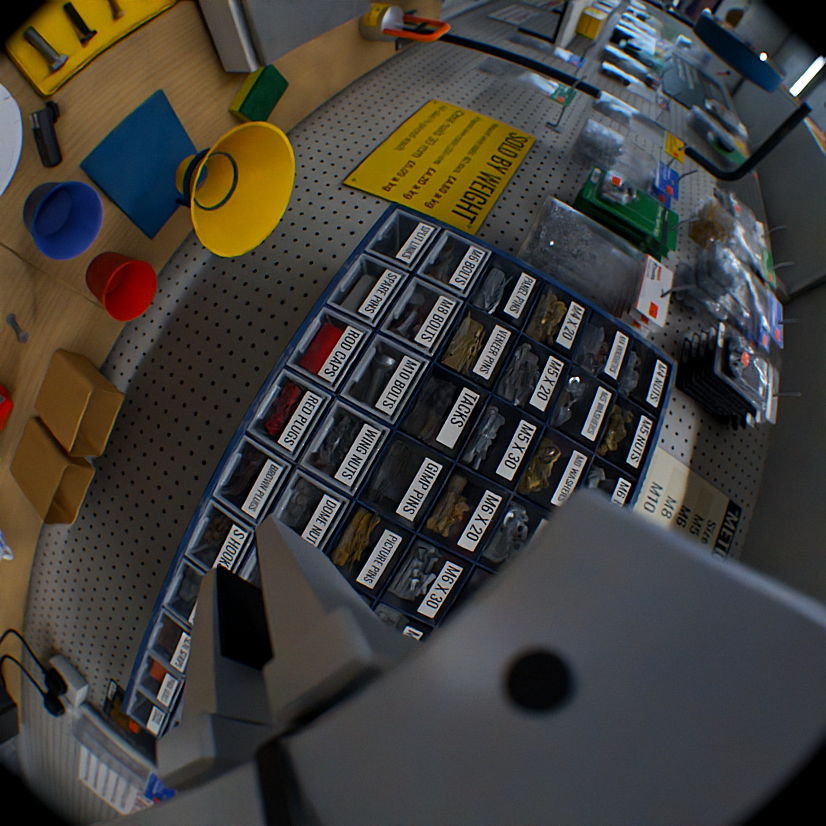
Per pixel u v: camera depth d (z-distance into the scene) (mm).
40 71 98
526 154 518
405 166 495
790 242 512
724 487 415
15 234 191
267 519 85
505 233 479
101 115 204
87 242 248
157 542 385
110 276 304
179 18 183
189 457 408
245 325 443
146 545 383
